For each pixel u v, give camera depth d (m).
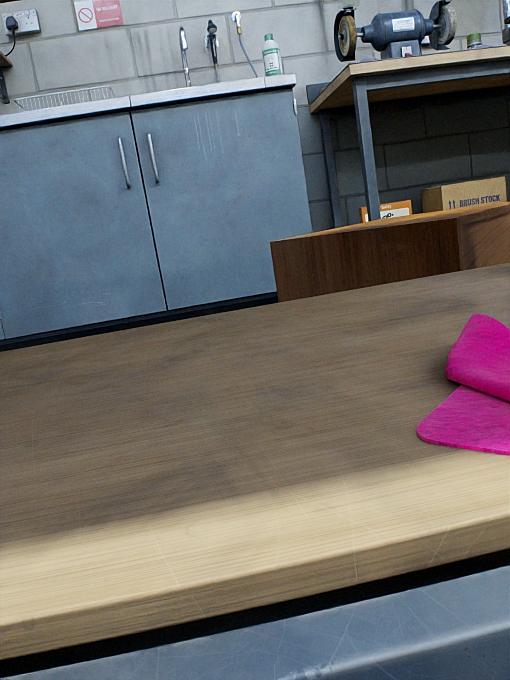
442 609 0.194
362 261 1.107
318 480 0.269
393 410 0.344
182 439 0.353
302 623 0.199
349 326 0.612
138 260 1.991
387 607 0.200
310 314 0.725
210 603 0.207
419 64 1.923
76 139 1.884
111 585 0.211
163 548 0.231
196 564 0.216
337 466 0.281
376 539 0.213
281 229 2.033
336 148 2.581
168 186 1.953
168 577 0.210
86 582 0.215
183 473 0.302
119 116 1.886
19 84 2.357
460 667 0.183
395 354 0.469
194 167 1.951
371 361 0.460
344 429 0.327
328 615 0.201
